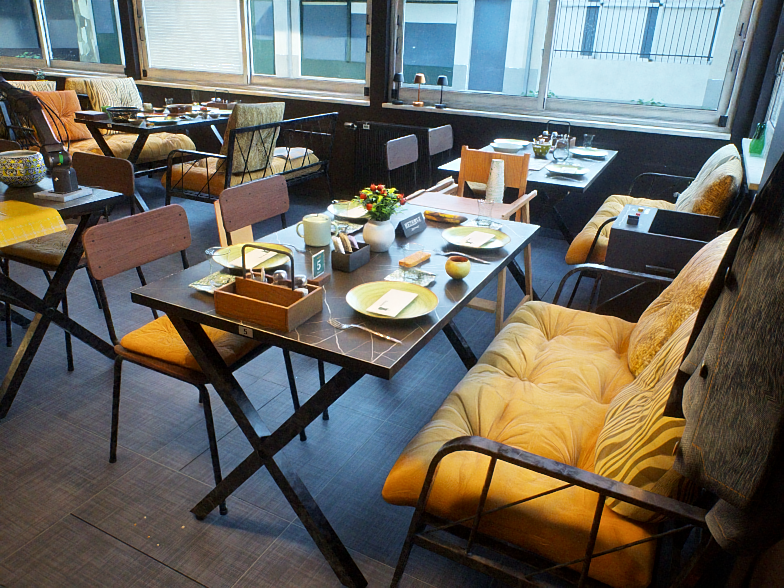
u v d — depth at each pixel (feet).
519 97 14.384
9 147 9.805
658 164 13.283
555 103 14.192
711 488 2.167
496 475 4.330
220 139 17.145
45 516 5.940
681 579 3.542
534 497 3.868
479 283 5.512
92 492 6.267
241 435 7.235
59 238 8.712
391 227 6.121
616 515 4.008
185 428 7.323
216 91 18.096
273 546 5.695
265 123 13.026
